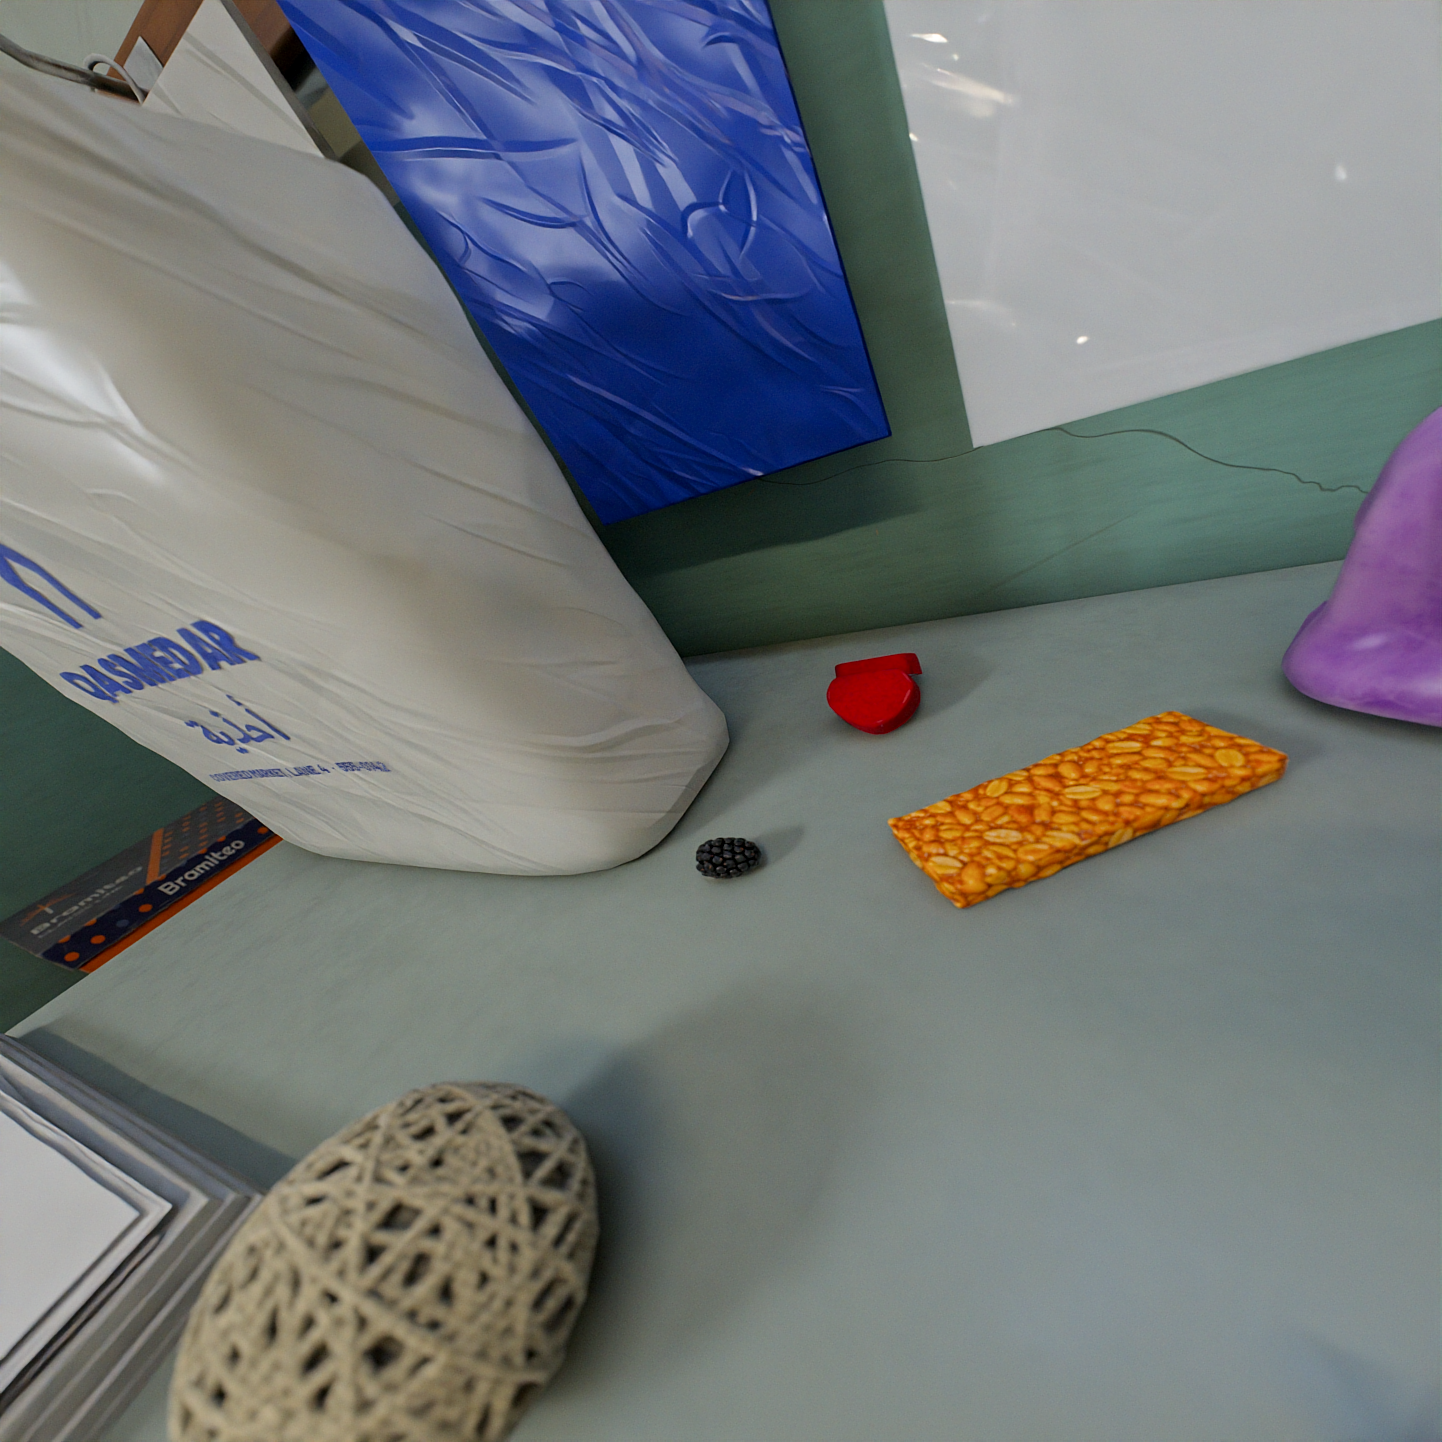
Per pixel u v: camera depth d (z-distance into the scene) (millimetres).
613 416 306
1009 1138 124
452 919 260
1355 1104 111
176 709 257
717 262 244
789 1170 132
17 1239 155
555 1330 102
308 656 186
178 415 137
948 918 177
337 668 187
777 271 240
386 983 236
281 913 317
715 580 424
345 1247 96
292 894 332
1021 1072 134
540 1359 97
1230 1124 114
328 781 263
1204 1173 109
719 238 238
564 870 252
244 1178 173
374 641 176
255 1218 110
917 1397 97
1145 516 306
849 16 215
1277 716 207
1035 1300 102
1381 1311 89
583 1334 118
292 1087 202
